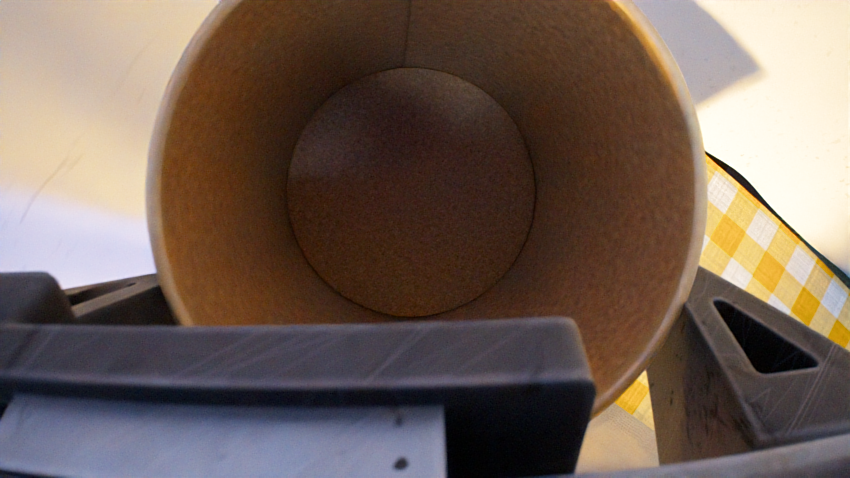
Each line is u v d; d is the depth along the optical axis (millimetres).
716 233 426
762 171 404
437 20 115
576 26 93
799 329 76
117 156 262
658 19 335
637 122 96
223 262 98
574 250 126
